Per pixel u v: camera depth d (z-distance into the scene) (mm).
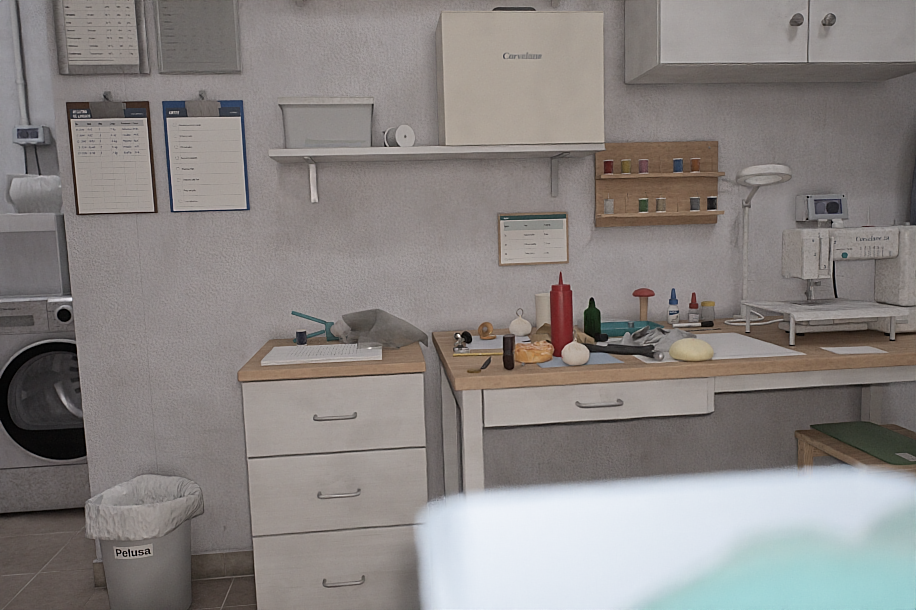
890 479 439
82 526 2702
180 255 2151
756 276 2365
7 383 2724
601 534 434
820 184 2354
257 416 1743
